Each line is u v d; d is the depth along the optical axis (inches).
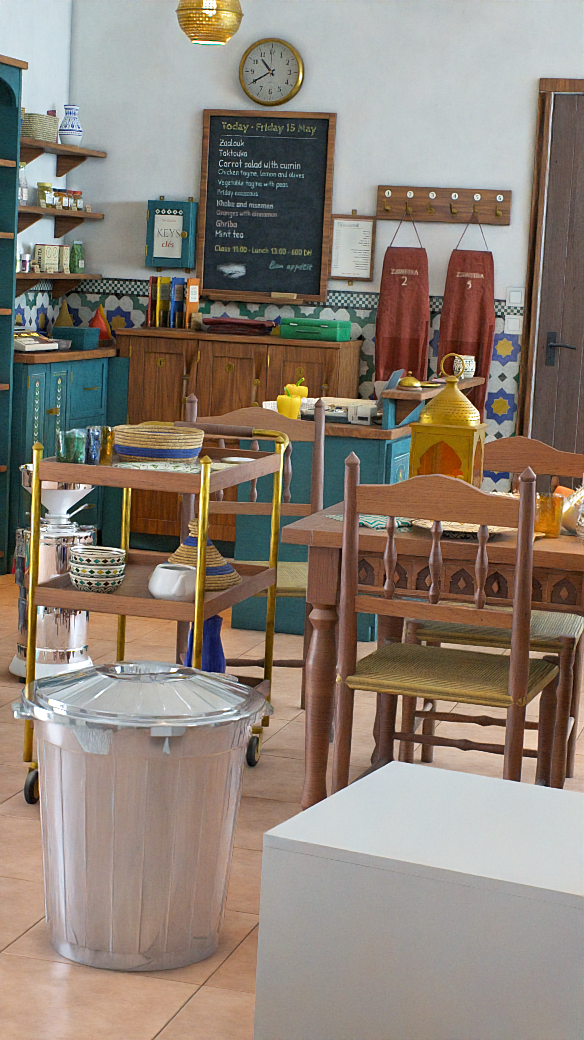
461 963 90.01
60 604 176.07
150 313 334.64
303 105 333.73
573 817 99.51
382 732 177.13
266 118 335.29
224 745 137.79
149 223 340.15
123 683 138.54
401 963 91.38
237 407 327.38
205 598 181.81
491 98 324.54
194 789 137.02
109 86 343.20
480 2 323.15
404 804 100.31
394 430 261.06
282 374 324.45
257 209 337.69
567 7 319.25
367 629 264.41
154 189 343.14
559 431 328.09
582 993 87.51
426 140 328.46
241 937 146.99
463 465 174.21
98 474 173.50
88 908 138.38
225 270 340.66
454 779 105.74
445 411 174.60
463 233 326.02
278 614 267.78
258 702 141.90
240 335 329.10
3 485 301.69
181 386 329.75
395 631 194.37
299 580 207.74
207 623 191.51
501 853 92.71
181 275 343.64
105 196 345.88
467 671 165.62
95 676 140.30
